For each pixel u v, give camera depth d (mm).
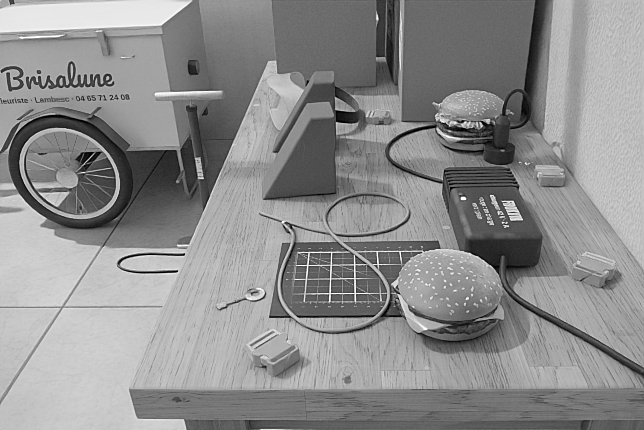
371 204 759
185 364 519
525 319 551
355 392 487
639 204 628
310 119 734
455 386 483
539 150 883
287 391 490
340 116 965
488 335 534
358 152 905
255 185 821
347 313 567
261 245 684
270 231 711
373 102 1103
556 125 880
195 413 508
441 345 526
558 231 683
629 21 642
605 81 707
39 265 2271
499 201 659
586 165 770
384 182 812
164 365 519
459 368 500
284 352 509
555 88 881
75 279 2178
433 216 725
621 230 672
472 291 511
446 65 955
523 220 621
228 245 687
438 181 801
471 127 855
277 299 590
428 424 563
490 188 687
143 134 2391
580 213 716
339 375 499
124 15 2357
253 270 641
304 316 567
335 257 651
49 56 2246
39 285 2154
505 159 840
